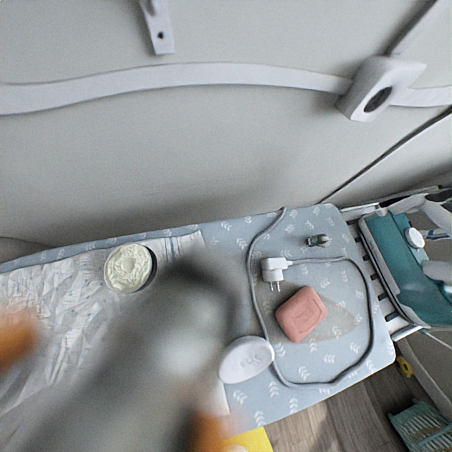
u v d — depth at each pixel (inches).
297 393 6.91
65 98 4.80
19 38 3.59
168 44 4.27
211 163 11.59
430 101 7.58
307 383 7.13
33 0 3.21
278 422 27.91
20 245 16.06
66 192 10.69
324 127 9.61
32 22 3.42
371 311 8.65
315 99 7.44
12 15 3.35
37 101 4.59
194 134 8.72
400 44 4.87
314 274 9.91
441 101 7.77
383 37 4.83
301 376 7.31
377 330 8.31
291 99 7.37
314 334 8.31
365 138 11.09
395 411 29.28
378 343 7.96
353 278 9.86
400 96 6.92
